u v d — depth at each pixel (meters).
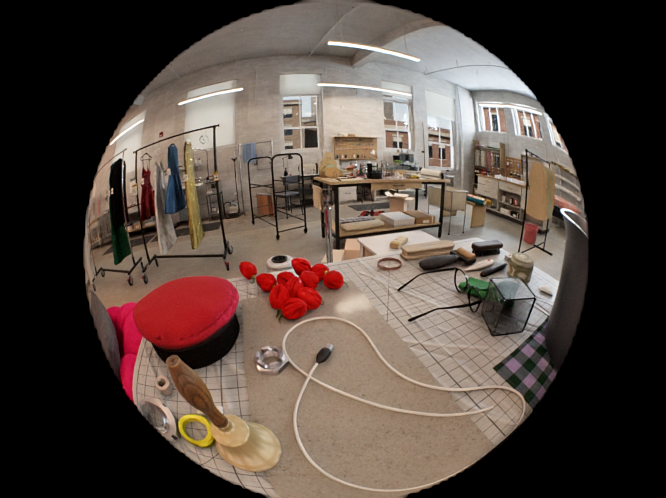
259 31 2.804
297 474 0.160
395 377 0.299
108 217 3.855
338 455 0.190
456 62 4.123
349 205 5.832
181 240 3.975
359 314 0.441
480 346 0.330
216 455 0.162
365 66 5.307
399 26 2.765
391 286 0.533
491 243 0.650
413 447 0.189
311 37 3.623
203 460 0.139
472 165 7.584
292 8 1.888
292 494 0.122
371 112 5.904
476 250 0.641
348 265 0.639
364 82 5.505
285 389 0.285
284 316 0.417
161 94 3.707
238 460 0.155
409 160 6.168
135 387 0.211
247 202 5.786
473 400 0.236
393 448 0.193
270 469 0.162
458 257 0.612
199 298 0.338
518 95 4.292
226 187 5.476
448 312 0.429
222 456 0.160
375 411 0.249
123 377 0.432
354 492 0.131
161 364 0.291
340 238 3.089
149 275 2.638
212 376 0.294
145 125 3.930
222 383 0.285
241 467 0.151
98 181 3.543
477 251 0.644
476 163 7.386
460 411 0.223
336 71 5.175
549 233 3.883
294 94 5.175
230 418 0.179
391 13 2.110
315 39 3.762
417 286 0.526
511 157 5.942
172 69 2.566
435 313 0.430
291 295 0.468
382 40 3.519
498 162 6.351
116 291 2.150
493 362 0.290
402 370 0.310
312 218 4.831
